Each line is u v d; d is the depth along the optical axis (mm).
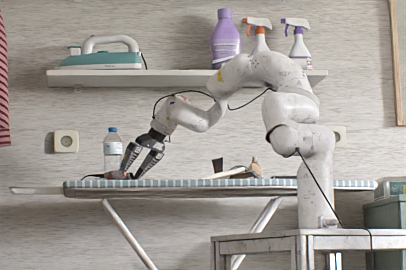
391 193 3491
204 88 3723
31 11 3701
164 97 3354
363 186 3408
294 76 2999
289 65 3016
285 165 3711
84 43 3565
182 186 3239
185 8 3762
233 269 3323
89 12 3722
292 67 3014
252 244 2777
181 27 3749
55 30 3699
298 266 2614
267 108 2923
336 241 2677
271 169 3704
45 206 3600
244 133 3713
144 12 3743
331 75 3781
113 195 3451
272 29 3784
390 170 3749
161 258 3614
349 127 3757
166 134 3376
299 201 2890
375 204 3539
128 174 3405
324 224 2833
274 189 3358
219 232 3649
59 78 3514
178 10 3758
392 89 3797
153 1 3753
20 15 3694
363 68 3798
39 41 3687
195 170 3674
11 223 3578
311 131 2881
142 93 3697
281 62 3020
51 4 3712
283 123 2857
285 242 2666
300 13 3805
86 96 3674
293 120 2936
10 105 3641
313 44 3791
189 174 3670
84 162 3638
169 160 3670
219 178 3479
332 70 3784
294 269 2625
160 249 3619
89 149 3647
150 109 3691
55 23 3703
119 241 3608
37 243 3577
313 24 3803
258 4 3793
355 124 3762
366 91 3785
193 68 3730
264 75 3059
